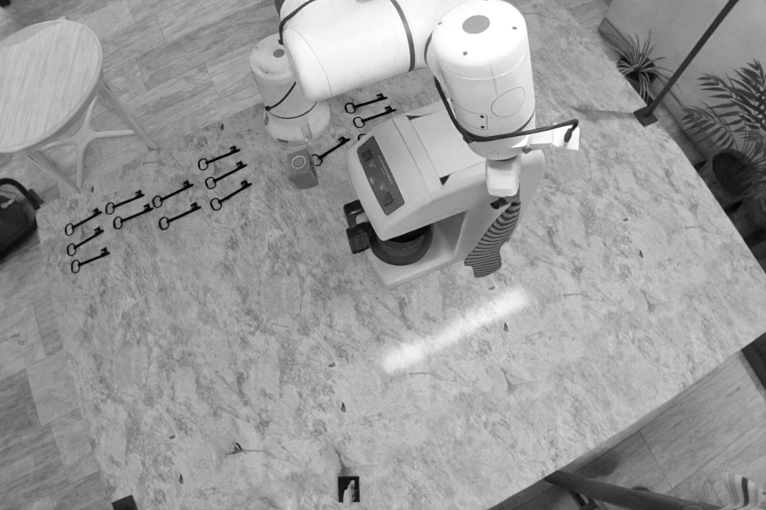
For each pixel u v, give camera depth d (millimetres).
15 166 2368
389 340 1209
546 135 621
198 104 2458
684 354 1183
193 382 1177
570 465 1871
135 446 1122
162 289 1256
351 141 1393
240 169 1365
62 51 1794
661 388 1156
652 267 1262
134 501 1075
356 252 1203
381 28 536
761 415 1906
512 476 1098
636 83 2078
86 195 1353
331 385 1175
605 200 1327
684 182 1346
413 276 1231
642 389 1157
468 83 489
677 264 1264
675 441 1886
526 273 1261
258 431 1139
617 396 1153
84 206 1341
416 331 1216
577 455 1110
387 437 1133
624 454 1877
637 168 1361
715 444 1874
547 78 1466
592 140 1391
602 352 1190
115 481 1093
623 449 1884
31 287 2139
